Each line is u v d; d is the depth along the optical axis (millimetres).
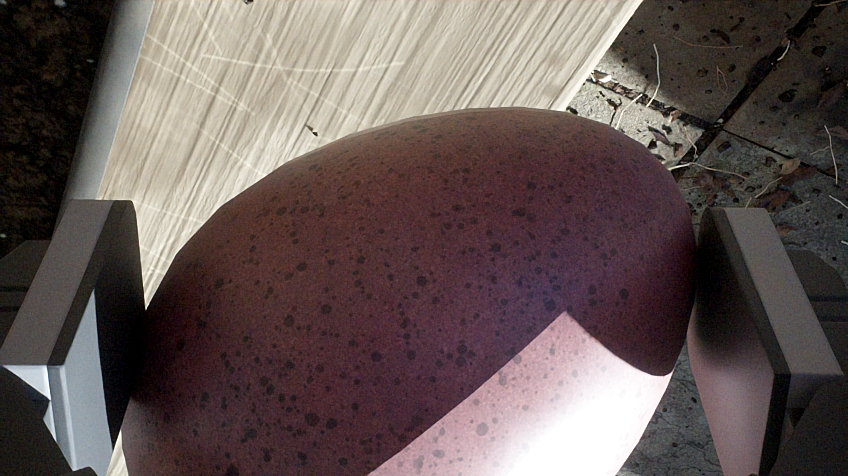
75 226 158
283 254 155
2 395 128
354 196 156
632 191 158
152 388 161
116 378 159
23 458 121
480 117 164
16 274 156
